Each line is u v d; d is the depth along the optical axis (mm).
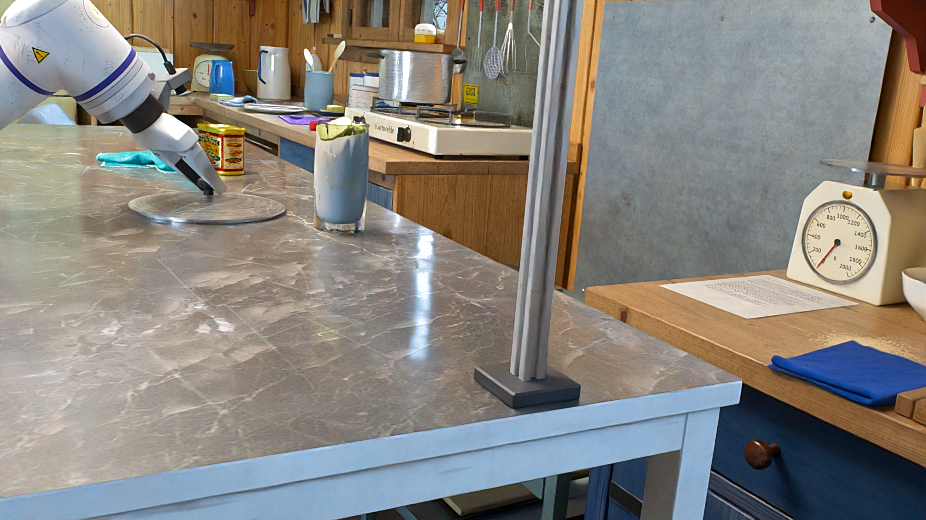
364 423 570
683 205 1878
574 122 2242
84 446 510
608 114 2077
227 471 505
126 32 3762
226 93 3555
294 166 1720
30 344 664
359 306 826
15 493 453
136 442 519
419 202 2015
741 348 996
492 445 596
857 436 858
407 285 912
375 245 1086
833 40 1535
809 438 944
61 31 1023
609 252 2103
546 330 632
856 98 1503
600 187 2118
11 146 1697
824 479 930
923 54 1401
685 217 1875
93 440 518
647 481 746
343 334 742
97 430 531
